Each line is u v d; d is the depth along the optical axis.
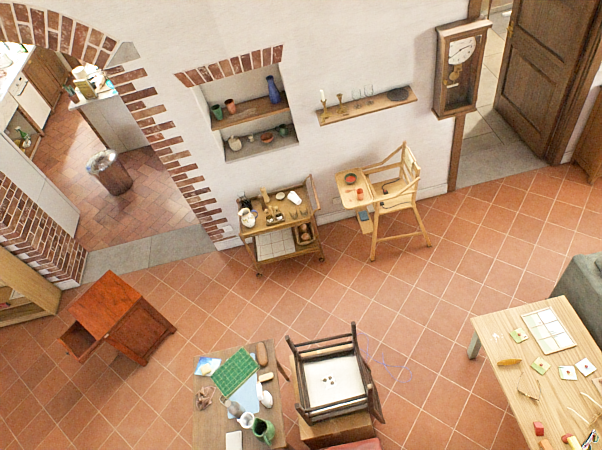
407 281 3.574
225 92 3.159
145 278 4.202
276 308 3.670
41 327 4.071
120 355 3.685
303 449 2.897
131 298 3.199
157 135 3.050
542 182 3.949
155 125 2.983
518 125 4.349
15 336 4.065
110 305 3.197
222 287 3.934
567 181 3.896
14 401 3.602
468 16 2.711
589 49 3.119
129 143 5.646
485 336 2.580
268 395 2.398
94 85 5.174
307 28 2.619
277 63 3.045
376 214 3.381
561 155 3.948
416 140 3.517
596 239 3.455
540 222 3.674
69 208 4.834
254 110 3.136
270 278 3.888
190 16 2.447
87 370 3.655
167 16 2.425
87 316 3.174
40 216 3.964
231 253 4.180
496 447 2.667
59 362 3.769
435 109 3.216
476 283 3.430
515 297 3.283
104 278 3.389
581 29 3.098
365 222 3.640
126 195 5.124
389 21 2.669
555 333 2.497
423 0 2.597
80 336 3.216
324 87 2.973
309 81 2.916
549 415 2.234
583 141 3.752
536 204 3.804
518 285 3.344
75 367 3.699
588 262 2.518
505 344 2.523
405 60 2.908
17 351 3.942
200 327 3.703
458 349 3.118
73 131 6.418
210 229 3.970
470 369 3.010
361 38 2.729
